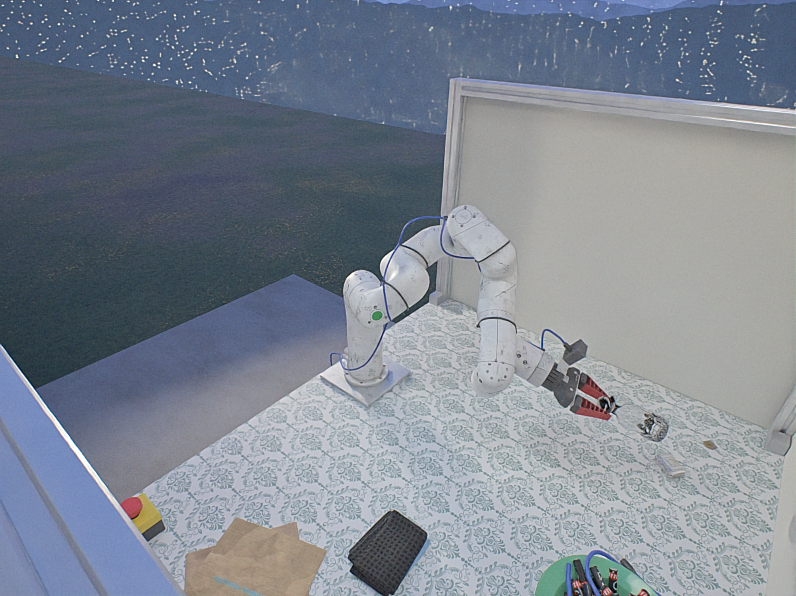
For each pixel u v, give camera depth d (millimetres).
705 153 1020
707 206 1057
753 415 1169
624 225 1191
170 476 1010
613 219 1203
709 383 1208
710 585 832
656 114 1017
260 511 942
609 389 1278
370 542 868
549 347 1440
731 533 919
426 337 1474
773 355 1088
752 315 1084
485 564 857
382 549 852
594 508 961
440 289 1659
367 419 1165
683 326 1195
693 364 1216
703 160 1028
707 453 1091
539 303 1449
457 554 873
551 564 824
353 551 856
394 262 1100
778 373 1096
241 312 2911
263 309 2946
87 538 137
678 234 1118
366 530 911
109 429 2066
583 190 1224
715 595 818
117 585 126
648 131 1075
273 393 2284
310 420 1159
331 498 970
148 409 2176
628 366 1338
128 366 2442
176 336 2679
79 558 133
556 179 1260
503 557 869
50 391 2269
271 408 1192
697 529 925
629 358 1326
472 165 1412
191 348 2584
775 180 961
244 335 2700
